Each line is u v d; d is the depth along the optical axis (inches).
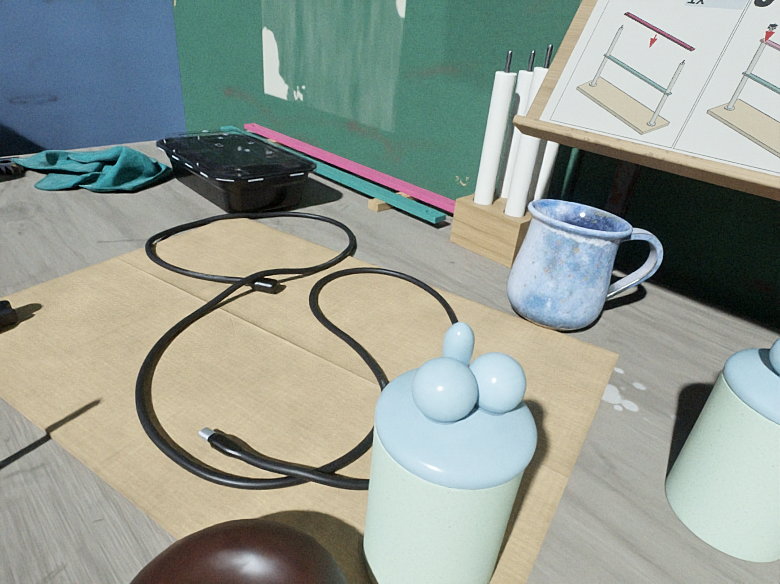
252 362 15.34
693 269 22.84
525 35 25.17
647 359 17.49
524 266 17.88
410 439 7.82
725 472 10.67
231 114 47.41
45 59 44.26
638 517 11.88
